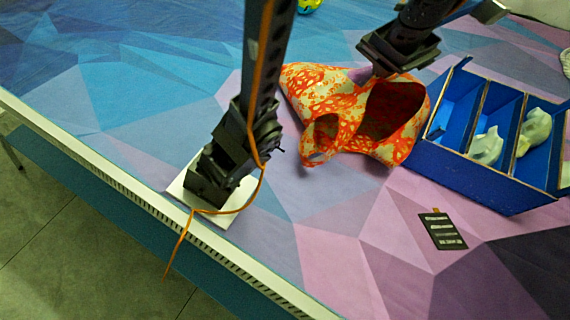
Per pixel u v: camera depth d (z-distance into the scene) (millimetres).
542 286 484
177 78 736
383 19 867
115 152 620
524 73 748
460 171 543
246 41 277
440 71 751
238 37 821
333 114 668
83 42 808
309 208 555
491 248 517
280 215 548
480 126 655
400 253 512
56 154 1301
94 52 787
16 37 819
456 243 516
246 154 425
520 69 756
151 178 588
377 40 482
